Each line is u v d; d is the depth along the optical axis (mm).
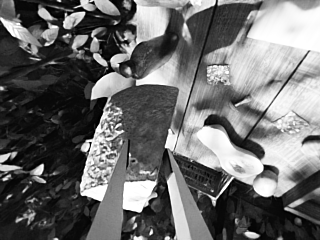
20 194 1379
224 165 563
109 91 921
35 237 1167
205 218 1409
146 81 570
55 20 791
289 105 411
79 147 1313
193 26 404
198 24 396
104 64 893
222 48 404
